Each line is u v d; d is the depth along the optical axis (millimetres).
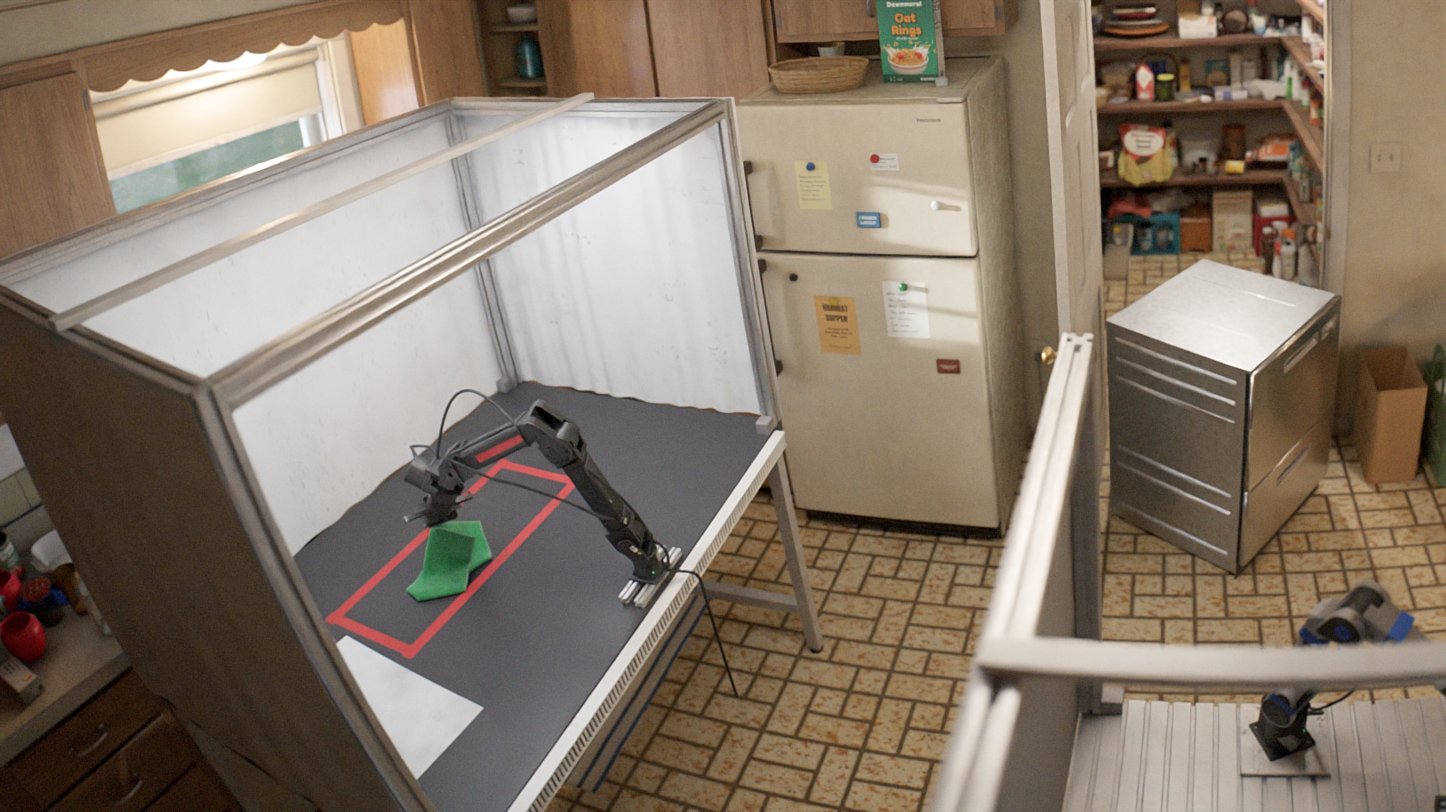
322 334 890
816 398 2750
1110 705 1285
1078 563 1244
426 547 1506
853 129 2575
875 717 2034
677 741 1910
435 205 2175
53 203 1324
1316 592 2366
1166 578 2533
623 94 3182
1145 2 5293
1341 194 3050
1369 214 3054
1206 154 5113
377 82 2619
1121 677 599
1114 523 2839
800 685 2152
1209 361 2470
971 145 2595
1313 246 3859
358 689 793
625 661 1342
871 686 2152
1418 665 555
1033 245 3309
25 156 1267
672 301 2223
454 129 2226
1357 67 2989
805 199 2640
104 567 886
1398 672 553
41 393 810
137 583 850
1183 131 5365
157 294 1304
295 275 1671
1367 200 3048
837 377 2721
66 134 1380
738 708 2051
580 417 2195
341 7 2299
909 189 2571
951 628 2386
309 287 1707
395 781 789
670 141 1808
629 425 2166
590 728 1186
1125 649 627
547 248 2278
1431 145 2976
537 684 1252
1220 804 1066
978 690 609
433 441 2020
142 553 805
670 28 3101
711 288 2190
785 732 1971
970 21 2890
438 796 959
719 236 2165
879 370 2687
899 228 2596
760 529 2886
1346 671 566
